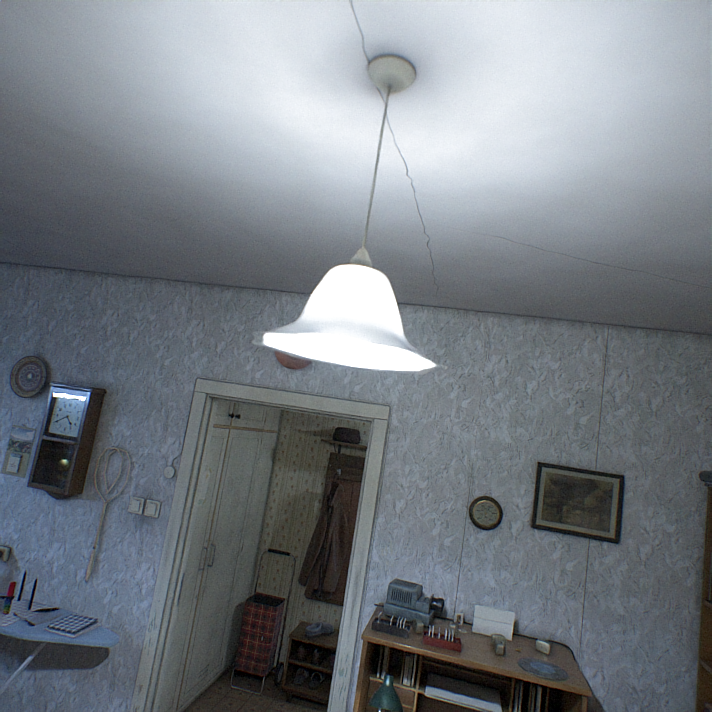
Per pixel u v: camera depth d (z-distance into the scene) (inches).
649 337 96.22
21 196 79.57
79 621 100.36
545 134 44.21
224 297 114.41
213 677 150.12
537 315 99.44
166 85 45.83
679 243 60.50
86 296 121.31
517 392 99.11
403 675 91.31
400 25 35.08
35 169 68.62
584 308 90.56
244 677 161.01
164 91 46.74
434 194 57.79
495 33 34.51
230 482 144.88
